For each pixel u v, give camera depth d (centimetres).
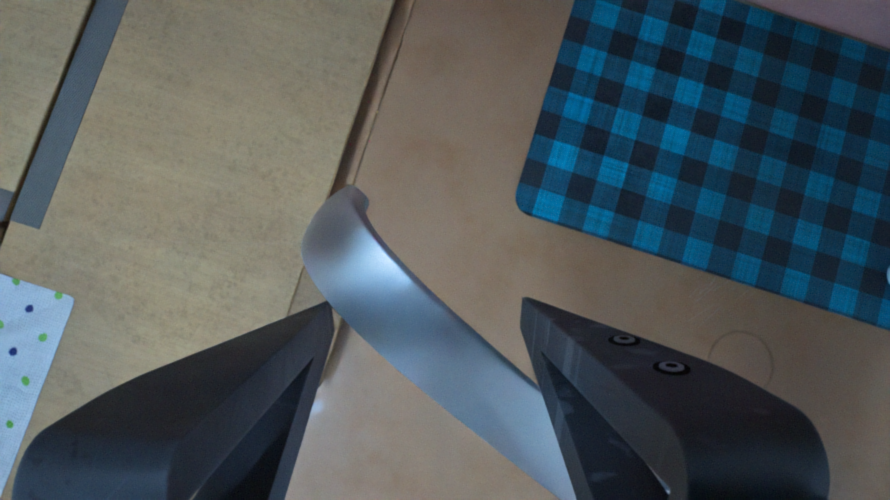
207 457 7.7
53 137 35.3
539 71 38.8
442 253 37.4
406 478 36.0
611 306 37.6
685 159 38.5
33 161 35.1
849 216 38.7
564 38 38.9
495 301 37.2
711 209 38.3
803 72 39.5
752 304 38.0
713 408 7.6
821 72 39.5
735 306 38.0
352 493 35.8
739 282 37.9
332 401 36.2
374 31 36.9
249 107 36.1
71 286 34.6
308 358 12.4
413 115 38.1
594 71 38.8
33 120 35.4
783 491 7.0
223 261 35.2
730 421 7.3
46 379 34.1
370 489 35.9
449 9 38.8
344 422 36.1
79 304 34.6
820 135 39.1
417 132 38.0
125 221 35.1
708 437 7.1
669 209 38.2
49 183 35.0
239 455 10.9
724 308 37.9
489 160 38.0
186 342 34.7
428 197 37.6
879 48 40.1
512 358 37.0
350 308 13.0
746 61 39.3
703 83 39.0
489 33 38.8
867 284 38.3
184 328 34.7
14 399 33.8
